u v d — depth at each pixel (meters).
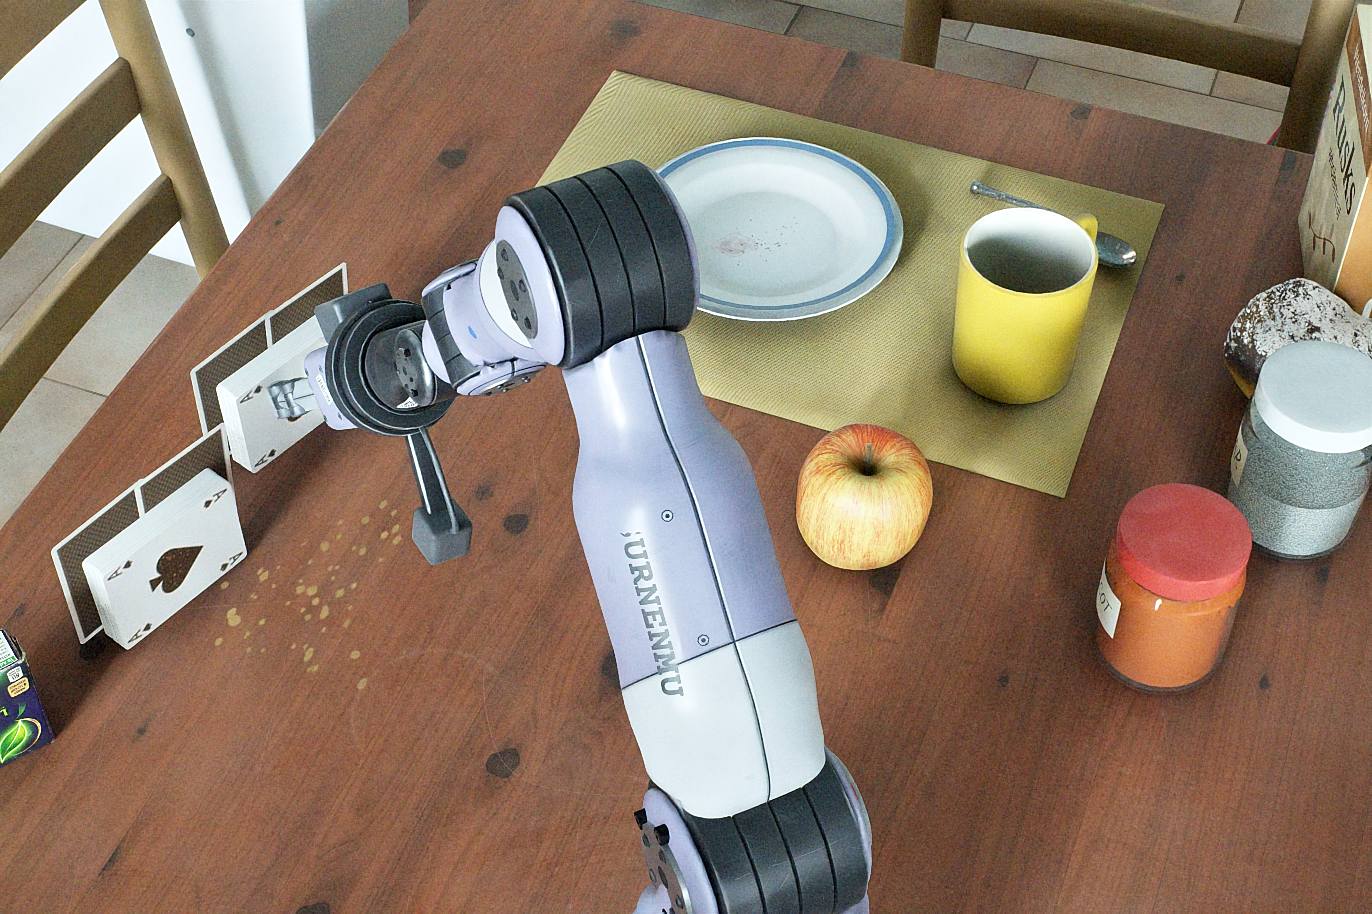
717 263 1.323
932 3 1.782
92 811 1.053
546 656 1.119
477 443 1.227
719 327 1.290
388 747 1.079
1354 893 1.016
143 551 1.092
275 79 1.600
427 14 1.524
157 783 1.064
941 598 1.145
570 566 1.162
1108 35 1.770
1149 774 1.065
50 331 1.504
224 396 1.171
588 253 0.708
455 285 0.905
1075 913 1.010
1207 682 1.105
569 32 1.508
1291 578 1.153
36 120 1.753
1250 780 1.062
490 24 1.515
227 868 1.030
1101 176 1.393
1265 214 1.365
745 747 0.744
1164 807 1.051
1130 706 1.094
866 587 1.151
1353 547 1.168
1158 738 1.080
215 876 1.026
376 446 1.226
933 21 1.795
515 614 1.139
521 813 1.051
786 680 0.747
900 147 1.411
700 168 1.373
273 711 1.095
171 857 1.034
